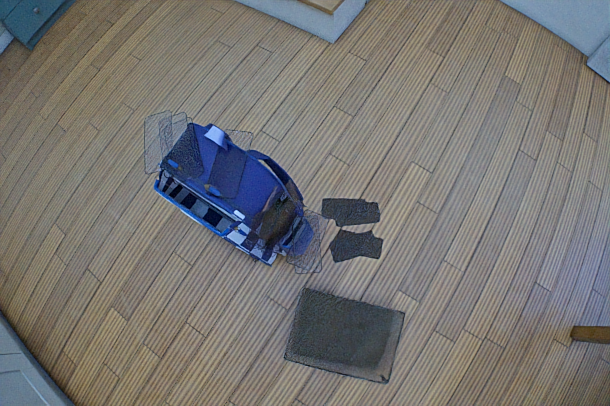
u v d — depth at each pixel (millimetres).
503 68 1263
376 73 1250
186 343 971
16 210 1105
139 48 1319
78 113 1229
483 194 1104
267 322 993
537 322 969
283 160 1148
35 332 962
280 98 1221
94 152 1172
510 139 1165
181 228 1082
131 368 941
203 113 1209
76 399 896
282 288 1024
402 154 1150
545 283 1006
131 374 935
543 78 1252
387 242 1062
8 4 1075
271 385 935
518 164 1136
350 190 1114
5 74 1332
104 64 1302
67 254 1053
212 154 680
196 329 985
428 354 955
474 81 1241
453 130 1176
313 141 1168
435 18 1340
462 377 928
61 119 1224
